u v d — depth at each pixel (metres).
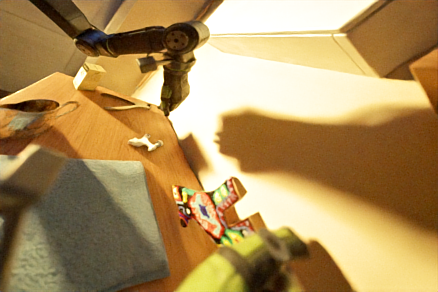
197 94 0.504
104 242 0.151
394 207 0.144
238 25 0.295
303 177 0.202
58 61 1.065
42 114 0.215
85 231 0.153
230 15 0.346
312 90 0.250
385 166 0.159
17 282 0.109
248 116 0.315
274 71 0.325
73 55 1.056
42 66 1.069
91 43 0.350
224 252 0.084
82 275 0.125
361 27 0.148
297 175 0.208
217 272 0.074
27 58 1.024
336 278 0.147
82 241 0.145
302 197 0.193
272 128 0.266
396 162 0.156
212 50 0.590
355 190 0.166
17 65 1.041
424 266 0.121
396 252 0.132
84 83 0.433
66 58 1.065
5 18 0.878
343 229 0.158
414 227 0.132
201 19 0.907
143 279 0.142
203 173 0.323
